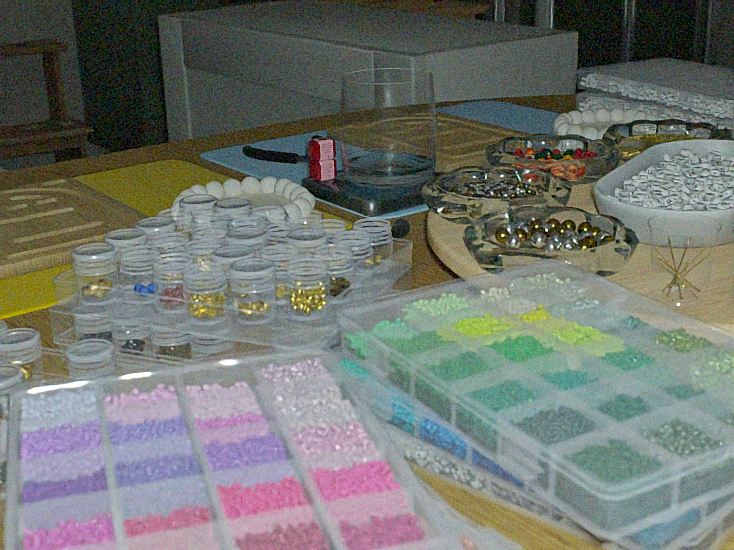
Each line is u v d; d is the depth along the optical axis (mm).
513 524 450
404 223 802
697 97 1087
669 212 648
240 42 1887
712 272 622
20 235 812
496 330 488
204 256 636
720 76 1202
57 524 355
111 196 933
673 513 398
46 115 3983
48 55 3715
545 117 1190
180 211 827
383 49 1612
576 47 1745
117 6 3636
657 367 454
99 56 3842
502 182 778
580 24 4857
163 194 935
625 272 625
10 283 735
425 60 1553
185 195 859
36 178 1001
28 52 3594
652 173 755
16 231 822
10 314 682
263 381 448
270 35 1809
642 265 636
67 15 3935
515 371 449
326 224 843
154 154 1078
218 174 994
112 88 3817
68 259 767
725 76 1181
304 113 1794
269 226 773
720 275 617
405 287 713
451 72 1592
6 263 744
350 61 1652
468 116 1205
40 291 719
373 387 499
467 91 1621
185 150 1091
